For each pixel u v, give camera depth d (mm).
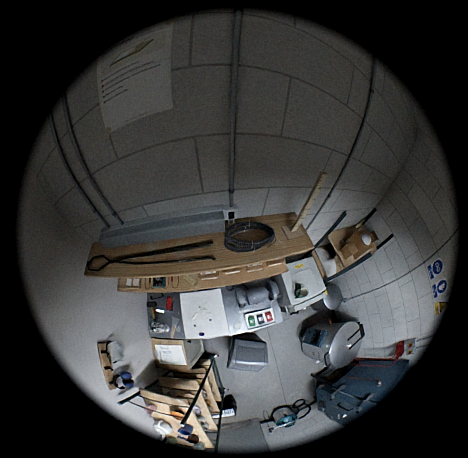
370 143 282
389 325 418
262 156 352
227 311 982
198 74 125
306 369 984
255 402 653
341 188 530
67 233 250
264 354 786
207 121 237
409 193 364
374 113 147
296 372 981
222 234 519
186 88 150
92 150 152
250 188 451
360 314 954
